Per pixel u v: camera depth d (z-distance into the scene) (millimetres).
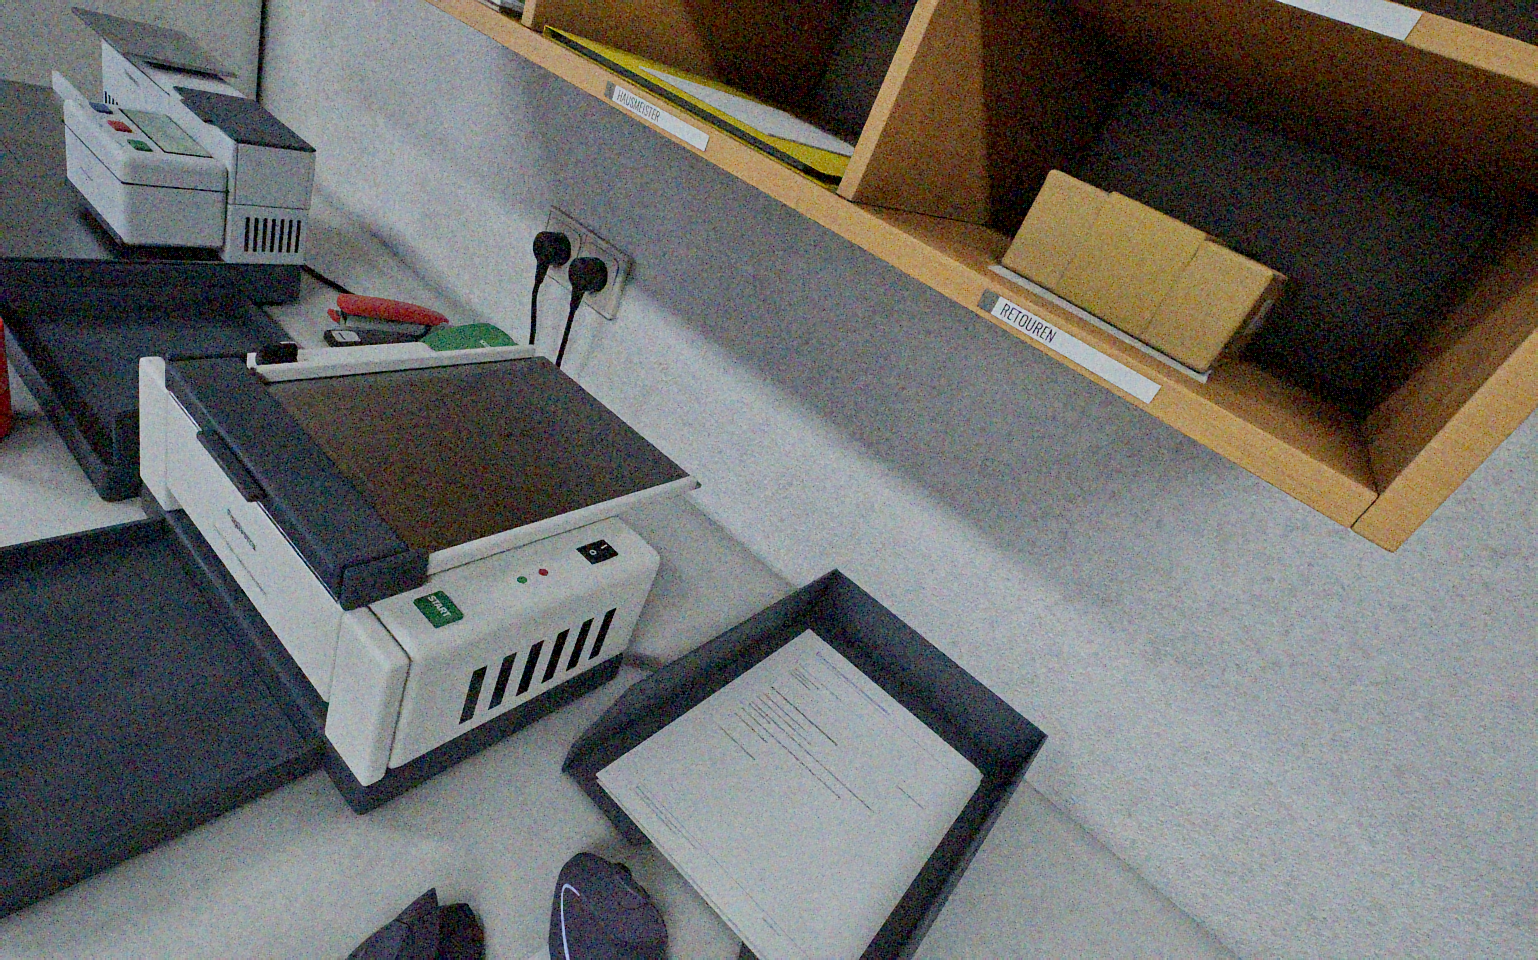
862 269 756
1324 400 451
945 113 402
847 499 816
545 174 986
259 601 492
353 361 605
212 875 426
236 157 809
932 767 697
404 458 549
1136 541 656
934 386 736
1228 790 649
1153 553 649
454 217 1111
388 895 451
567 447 642
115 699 468
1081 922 624
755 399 861
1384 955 605
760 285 828
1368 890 603
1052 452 683
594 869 456
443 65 1062
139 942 390
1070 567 692
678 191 868
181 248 845
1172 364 341
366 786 460
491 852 494
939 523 759
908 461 766
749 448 878
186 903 411
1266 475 298
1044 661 723
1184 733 662
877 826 618
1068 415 669
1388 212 515
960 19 362
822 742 672
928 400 742
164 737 461
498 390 676
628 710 586
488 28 503
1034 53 439
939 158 426
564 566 525
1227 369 402
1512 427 255
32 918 382
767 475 871
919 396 746
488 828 506
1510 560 518
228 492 488
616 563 549
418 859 474
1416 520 274
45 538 518
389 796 480
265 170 836
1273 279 325
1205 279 336
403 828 486
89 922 389
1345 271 534
